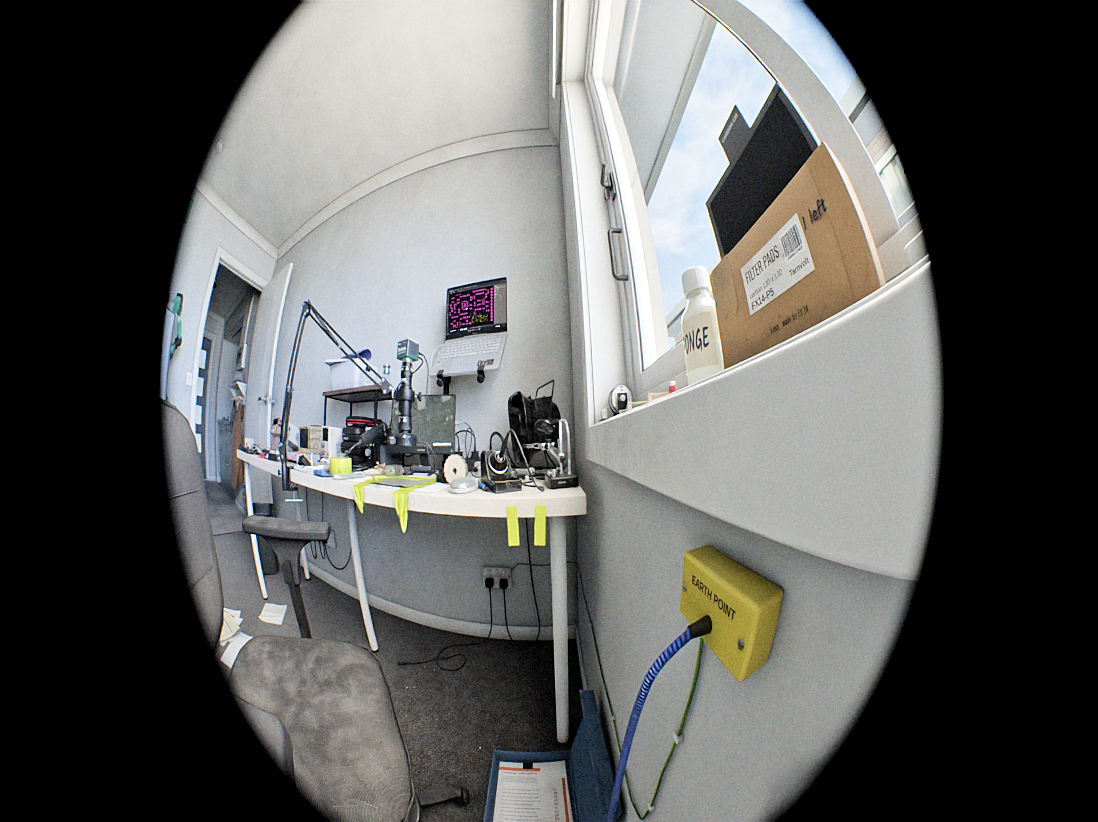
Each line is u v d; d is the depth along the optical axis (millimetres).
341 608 878
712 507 123
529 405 866
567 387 1190
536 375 1195
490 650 948
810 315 75
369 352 1061
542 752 426
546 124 1268
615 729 287
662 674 181
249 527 202
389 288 1247
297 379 1186
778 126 65
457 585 1081
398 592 1063
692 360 193
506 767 385
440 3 416
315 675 174
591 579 679
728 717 72
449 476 658
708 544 145
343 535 1085
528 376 1194
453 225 1288
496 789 304
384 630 882
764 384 83
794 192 67
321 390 1179
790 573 65
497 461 640
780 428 72
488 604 1073
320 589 923
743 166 113
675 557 194
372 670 286
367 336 1215
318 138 722
